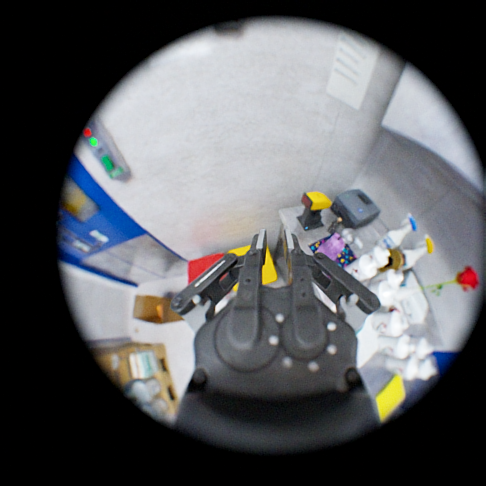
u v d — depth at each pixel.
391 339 0.191
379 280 0.338
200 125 0.205
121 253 0.421
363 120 0.285
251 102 0.199
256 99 0.195
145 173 0.219
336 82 0.157
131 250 0.462
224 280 0.083
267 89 0.174
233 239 0.774
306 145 0.375
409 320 0.262
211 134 0.242
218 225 0.603
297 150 0.388
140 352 0.337
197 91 0.122
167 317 0.563
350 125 0.310
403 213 0.418
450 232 0.175
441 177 0.168
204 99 0.149
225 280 0.083
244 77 0.131
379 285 0.284
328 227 0.551
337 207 0.542
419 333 0.207
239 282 0.056
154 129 0.142
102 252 0.300
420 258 0.342
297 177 0.513
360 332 0.272
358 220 0.451
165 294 0.917
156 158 0.209
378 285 0.289
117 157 0.113
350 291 0.053
